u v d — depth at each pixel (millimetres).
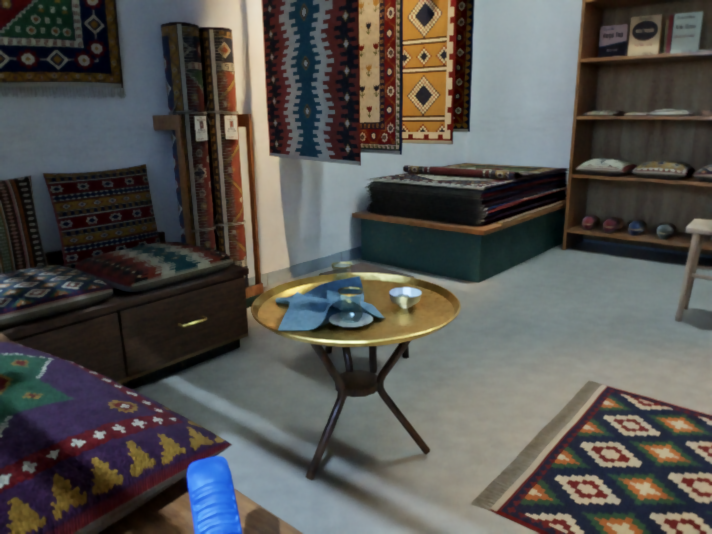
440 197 3114
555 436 1583
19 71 1950
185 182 2339
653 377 1928
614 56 3504
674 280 3022
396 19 2173
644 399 1775
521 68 3995
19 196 1970
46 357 540
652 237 3416
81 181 2131
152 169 2428
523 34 3934
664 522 1240
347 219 3467
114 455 429
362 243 3517
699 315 2502
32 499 376
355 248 3556
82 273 1841
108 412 462
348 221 3477
